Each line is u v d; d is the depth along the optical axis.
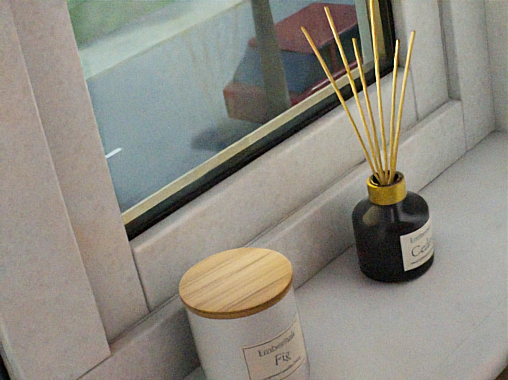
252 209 0.880
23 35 0.666
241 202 0.867
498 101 1.129
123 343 0.769
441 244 0.949
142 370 0.783
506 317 0.830
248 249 0.799
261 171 0.880
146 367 0.786
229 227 0.861
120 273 0.773
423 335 0.827
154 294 0.806
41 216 0.682
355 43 0.803
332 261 0.953
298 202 0.927
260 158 0.895
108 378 0.756
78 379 0.735
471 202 1.010
